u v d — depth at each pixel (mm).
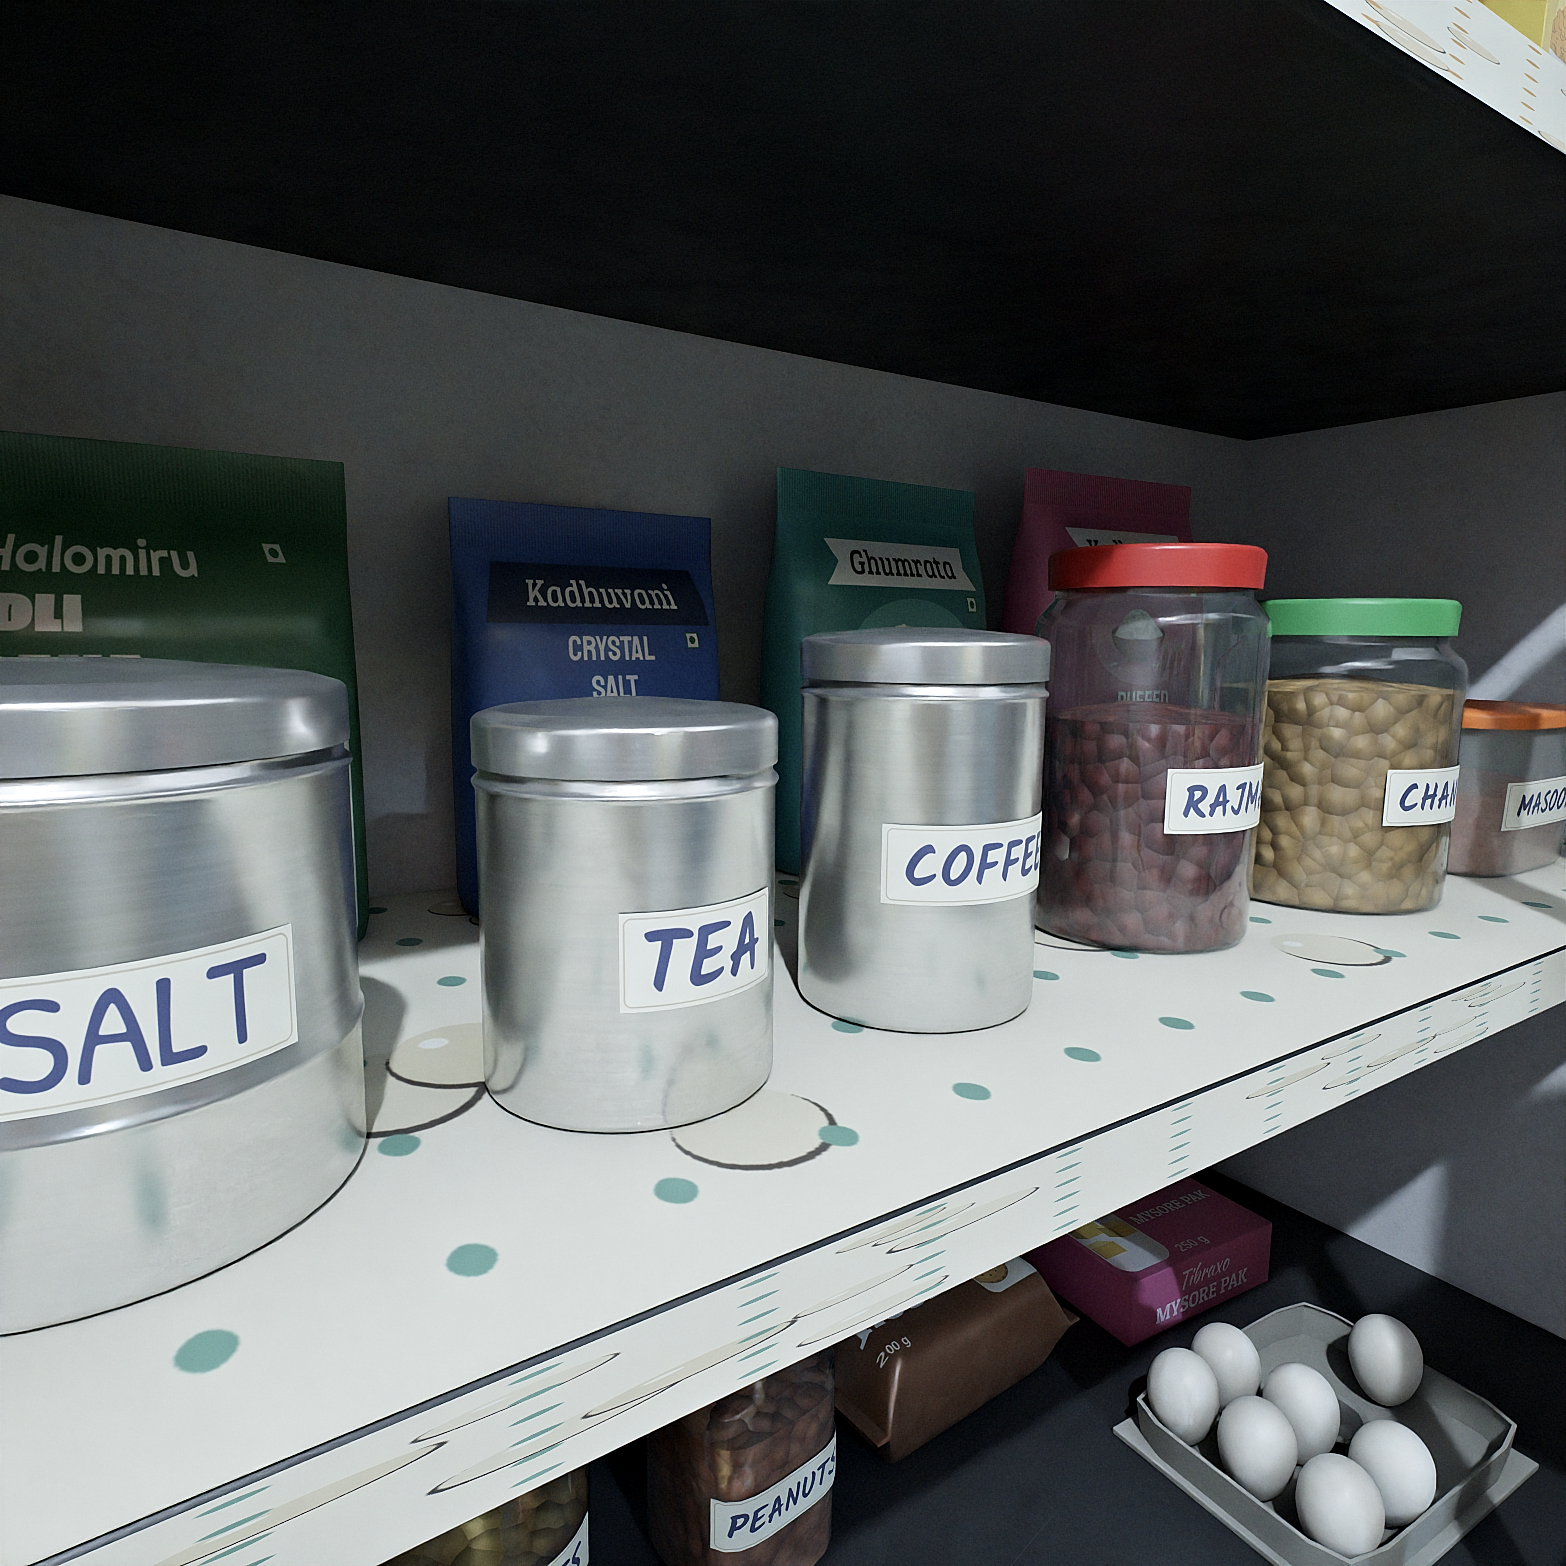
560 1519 508
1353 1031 378
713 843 287
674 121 351
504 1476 201
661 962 283
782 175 391
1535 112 362
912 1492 624
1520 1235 793
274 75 326
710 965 291
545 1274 228
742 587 648
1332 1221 912
